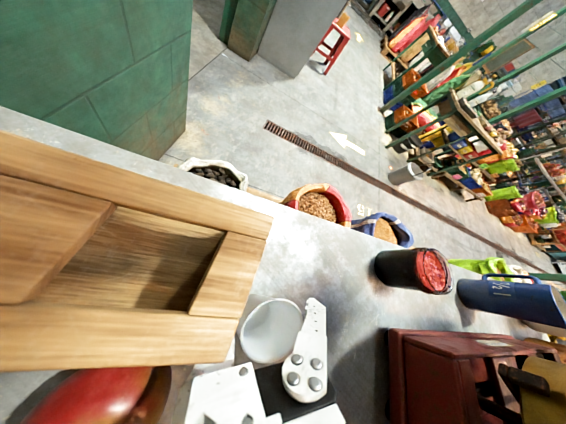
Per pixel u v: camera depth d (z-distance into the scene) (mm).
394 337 232
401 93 2556
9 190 69
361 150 2113
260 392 82
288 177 1405
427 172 2929
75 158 82
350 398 199
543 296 304
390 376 216
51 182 75
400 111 2587
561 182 3734
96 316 69
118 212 147
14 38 259
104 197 82
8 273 62
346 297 244
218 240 177
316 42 1600
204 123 1203
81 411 83
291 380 81
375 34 4467
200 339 81
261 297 161
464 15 4848
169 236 158
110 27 373
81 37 335
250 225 112
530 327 495
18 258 65
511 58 2963
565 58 5313
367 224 945
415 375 202
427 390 189
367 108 2630
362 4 4784
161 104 707
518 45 2979
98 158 162
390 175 2168
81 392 89
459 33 5184
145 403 93
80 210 77
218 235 179
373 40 4166
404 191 2294
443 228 2485
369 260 291
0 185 68
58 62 323
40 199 72
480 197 3210
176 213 94
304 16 1454
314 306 154
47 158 77
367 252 295
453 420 167
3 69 266
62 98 362
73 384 93
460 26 5051
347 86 2552
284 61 1783
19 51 271
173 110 827
